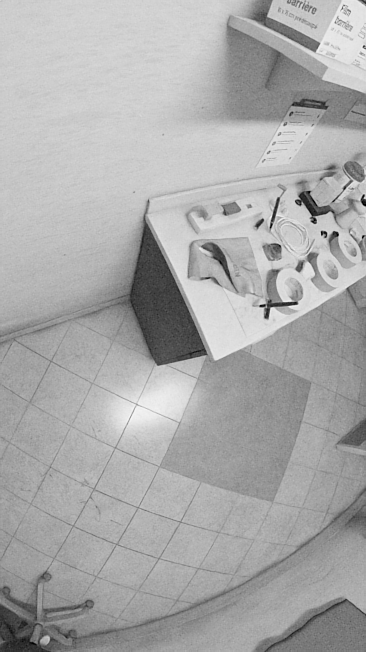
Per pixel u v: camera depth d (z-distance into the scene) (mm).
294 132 533
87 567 951
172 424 1292
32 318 1285
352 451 1010
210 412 1311
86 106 357
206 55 303
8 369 1403
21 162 421
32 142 389
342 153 687
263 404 1314
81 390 1367
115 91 343
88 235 750
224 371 1399
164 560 966
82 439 1263
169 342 938
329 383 1334
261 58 312
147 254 862
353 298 1563
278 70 325
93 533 1046
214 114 439
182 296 666
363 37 145
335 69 161
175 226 705
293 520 999
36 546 997
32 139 383
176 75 336
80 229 706
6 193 478
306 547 876
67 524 1065
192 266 637
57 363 1422
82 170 498
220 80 357
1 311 1050
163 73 328
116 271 1093
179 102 394
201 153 553
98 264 965
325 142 603
